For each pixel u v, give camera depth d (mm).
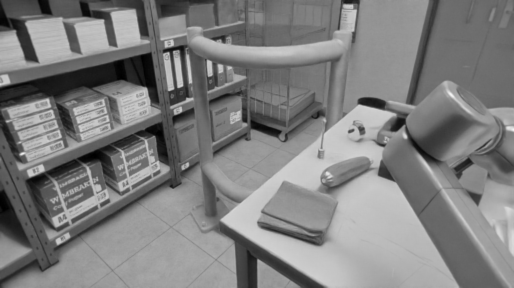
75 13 1663
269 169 2443
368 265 559
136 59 2270
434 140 408
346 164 750
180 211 2035
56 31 1420
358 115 1120
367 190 745
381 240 609
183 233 1865
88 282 1582
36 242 1575
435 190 406
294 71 3222
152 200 2136
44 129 1509
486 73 2353
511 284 342
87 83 2038
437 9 2400
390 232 627
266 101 2848
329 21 2782
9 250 1585
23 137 1448
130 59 2035
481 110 392
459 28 2357
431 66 2564
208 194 1864
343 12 2606
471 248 368
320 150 857
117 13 1615
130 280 1588
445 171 435
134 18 1696
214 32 2150
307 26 2885
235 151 2689
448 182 419
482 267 358
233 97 2639
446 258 391
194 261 1686
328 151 905
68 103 1632
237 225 651
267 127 3082
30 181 1619
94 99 1677
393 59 2641
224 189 1577
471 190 665
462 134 392
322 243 605
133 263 1680
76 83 1984
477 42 2320
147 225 1928
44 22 1374
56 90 1903
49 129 1527
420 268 552
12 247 1602
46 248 1623
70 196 1684
